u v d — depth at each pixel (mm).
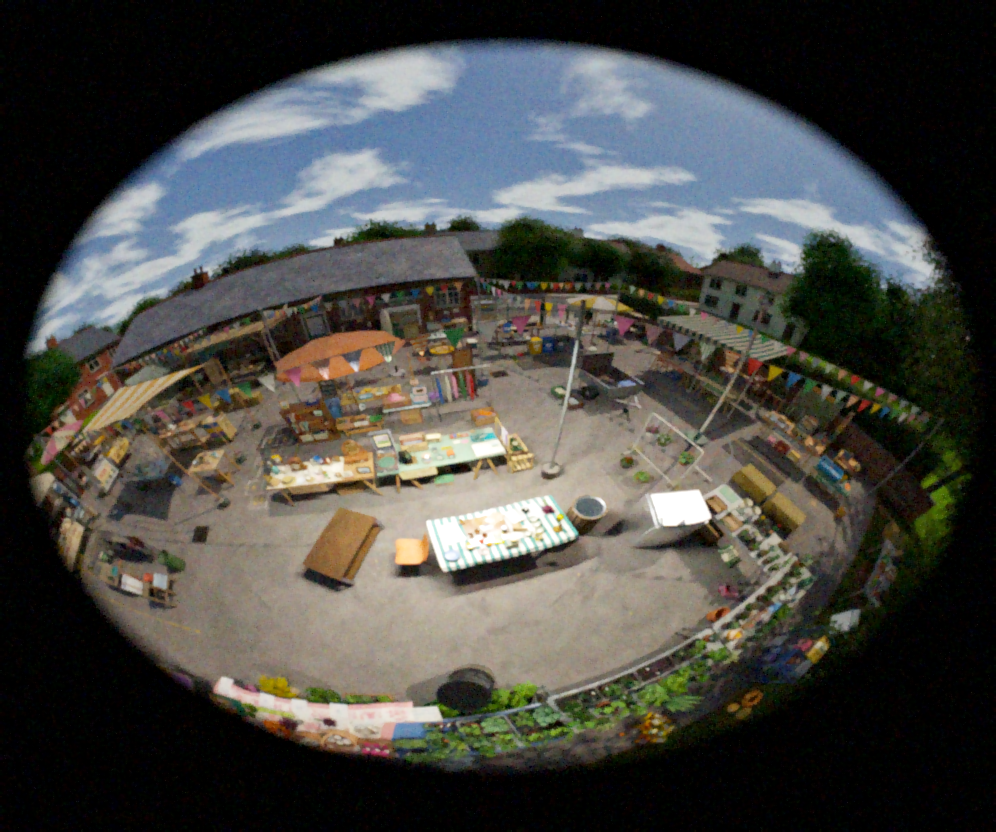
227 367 7817
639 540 2954
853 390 3875
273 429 5364
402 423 5702
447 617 2270
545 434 5424
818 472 3415
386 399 5171
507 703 1088
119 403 2286
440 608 2384
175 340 6201
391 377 7608
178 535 2308
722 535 2973
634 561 2934
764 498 3322
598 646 1822
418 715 660
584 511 3582
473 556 2524
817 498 3195
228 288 7337
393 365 8354
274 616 1744
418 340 2227
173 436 3849
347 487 3839
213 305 6871
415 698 1068
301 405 4469
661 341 10562
